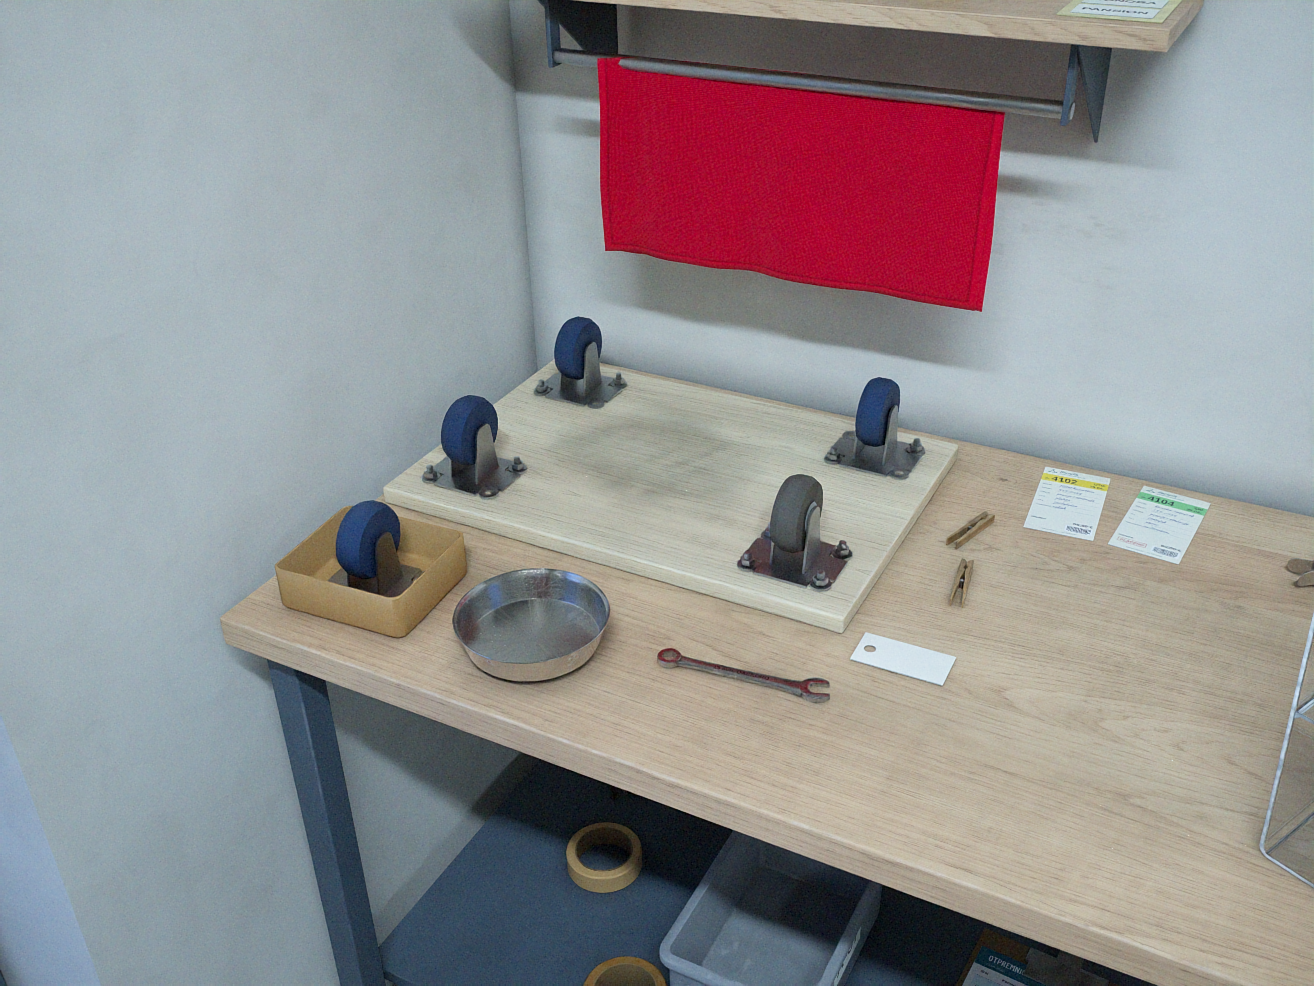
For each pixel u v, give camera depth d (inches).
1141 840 41.13
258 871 62.07
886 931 67.40
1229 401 56.69
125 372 48.20
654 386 66.81
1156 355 57.24
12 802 49.86
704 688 47.81
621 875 69.53
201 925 59.25
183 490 52.14
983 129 49.77
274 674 54.33
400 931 68.02
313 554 53.86
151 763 54.04
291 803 63.16
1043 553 54.77
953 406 63.09
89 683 50.07
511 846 72.88
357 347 59.74
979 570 53.82
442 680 48.50
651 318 69.01
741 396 67.47
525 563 54.91
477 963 66.21
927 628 50.58
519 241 69.72
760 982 64.71
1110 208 55.19
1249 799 42.54
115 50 44.66
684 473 59.34
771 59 59.11
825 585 51.52
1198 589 52.39
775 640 50.14
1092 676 47.95
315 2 52.47
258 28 50.12
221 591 55.42
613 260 68.39
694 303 67.29
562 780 77.23
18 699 47.26
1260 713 46.05
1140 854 40.64
